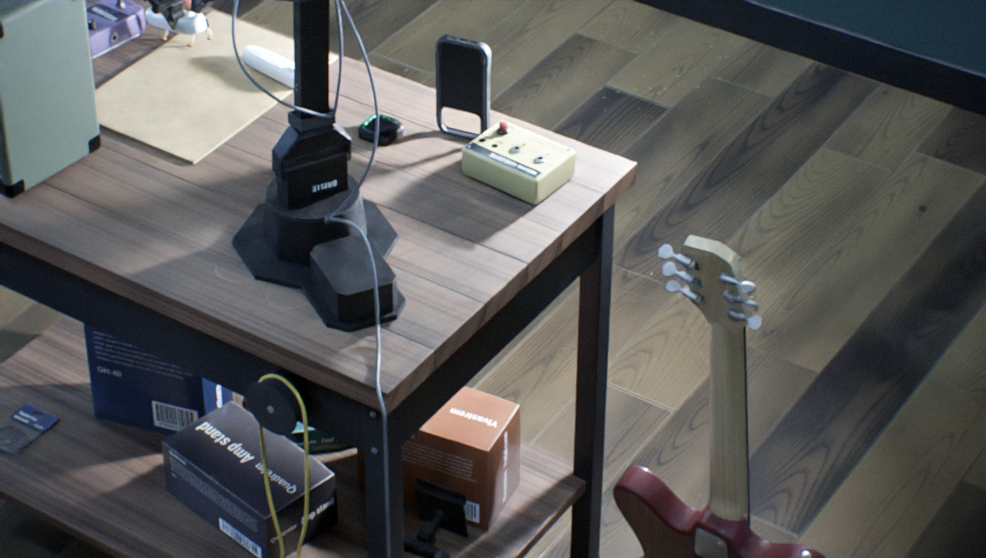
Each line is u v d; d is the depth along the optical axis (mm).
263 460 3038
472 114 3310
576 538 3596
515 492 3495
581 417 3451
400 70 4835
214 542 3406
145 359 3522
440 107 3245
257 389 2935
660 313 4161
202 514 3442
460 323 2915
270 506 3081
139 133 3261
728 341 2728
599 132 4643
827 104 4728
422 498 3399
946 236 4354
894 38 4740
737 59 4871
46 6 3018
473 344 3029
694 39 4937
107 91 3351
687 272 2647
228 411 3496
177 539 3411
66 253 3041
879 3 4719
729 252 2567
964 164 4550
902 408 3946
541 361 4050
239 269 3008
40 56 3044
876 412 3937
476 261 3022
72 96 3122
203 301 2952
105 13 3462
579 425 3462
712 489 2978
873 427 3906
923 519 3721
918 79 4739
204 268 3010
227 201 3133
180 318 2968
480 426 3377
